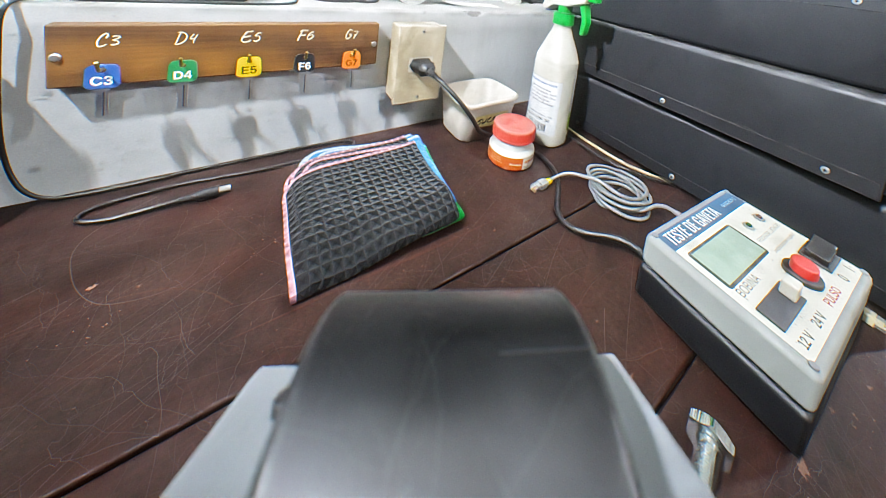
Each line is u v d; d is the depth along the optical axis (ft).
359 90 1.528
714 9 1.350
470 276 0.919
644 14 1.587
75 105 1.009
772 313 0.711
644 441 0.170
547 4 1.706
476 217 1.134
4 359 0.629
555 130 1.620
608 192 1.291
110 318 0.715
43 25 0.944
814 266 0.816
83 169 1.043
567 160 1.552
